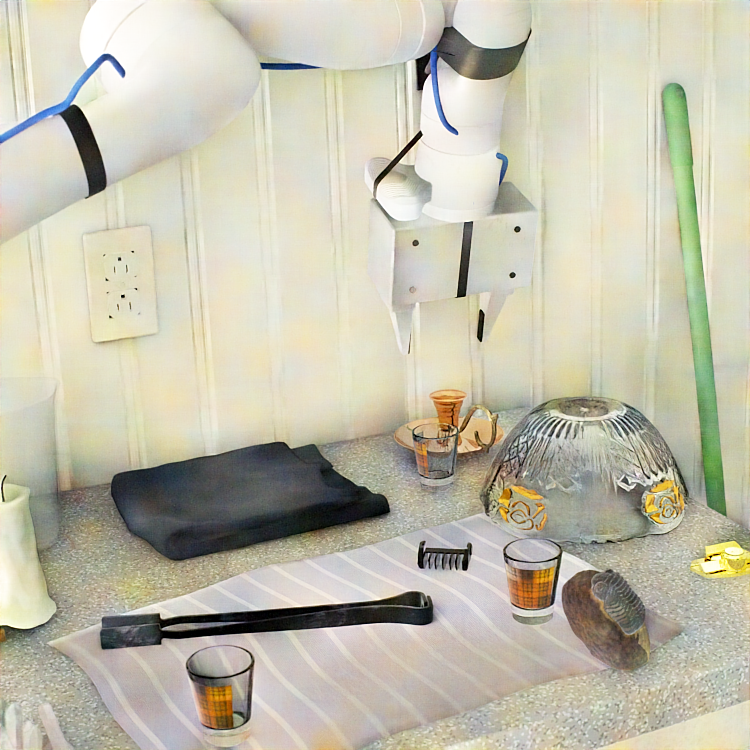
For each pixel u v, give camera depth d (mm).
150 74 854
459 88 1121
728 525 1268
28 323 1367
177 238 1407
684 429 1739
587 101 1559
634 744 1056
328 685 1018
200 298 1434
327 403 1526
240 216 1429
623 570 1188
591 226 1604
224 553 1259
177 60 857
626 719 991
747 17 1618
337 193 1465
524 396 1627
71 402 1407
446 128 1142
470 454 1448
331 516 1302
